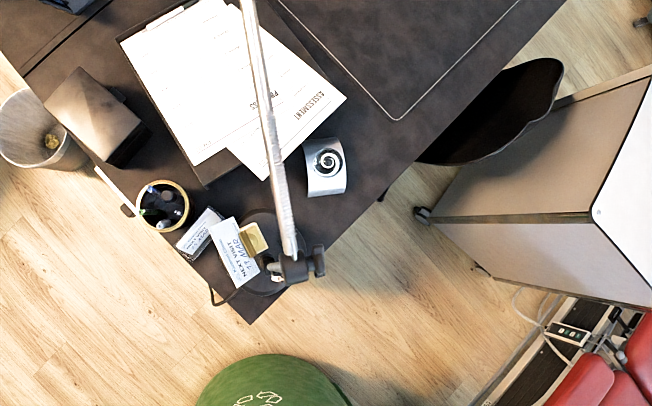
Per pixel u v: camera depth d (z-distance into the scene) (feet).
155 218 2.339
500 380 5.330
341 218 2.592
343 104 2.630
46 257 4.440
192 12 2.422
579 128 3.211
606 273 2.903
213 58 2.348
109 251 4.573
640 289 2.699
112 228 4.591
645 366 3.340
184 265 4.712
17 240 4.387
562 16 5.822
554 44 5.754
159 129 2.429
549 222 2.884
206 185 2.185
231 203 2.482
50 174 4.491
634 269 2.466
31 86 2.302
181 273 4.702
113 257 4.577
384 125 2.670
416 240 5.204
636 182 2.466
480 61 2.821
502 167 4.053
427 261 5.217
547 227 3.010
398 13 2.719
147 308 4.615
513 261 4.116
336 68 2.634
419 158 3.442
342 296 5.009
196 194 2.449
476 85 2.804
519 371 4.856
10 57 2.283
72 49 2.355
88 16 2.379
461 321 5.263
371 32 2.677
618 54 6.004
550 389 4.246
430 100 2.736
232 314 4.777
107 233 4.578
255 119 2.266
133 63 2.324
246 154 2.226
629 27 6.104
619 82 3.298
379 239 5.121
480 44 2.829
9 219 4.380
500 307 5.372
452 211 4.413
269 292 2.417
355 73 2.643
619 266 2.679
